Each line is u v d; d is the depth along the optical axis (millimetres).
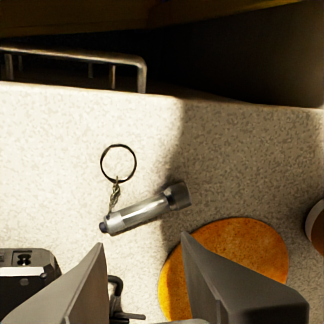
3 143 240
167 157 265
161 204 266
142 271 310
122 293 317
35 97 230
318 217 295
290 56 469
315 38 425
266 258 325
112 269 303
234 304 98
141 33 946
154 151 261
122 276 308
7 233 270
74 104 236
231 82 618
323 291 363
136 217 268
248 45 564
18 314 110
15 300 259
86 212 274
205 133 262
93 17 781
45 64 992
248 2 417
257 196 296
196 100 253
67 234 280
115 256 298
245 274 115
